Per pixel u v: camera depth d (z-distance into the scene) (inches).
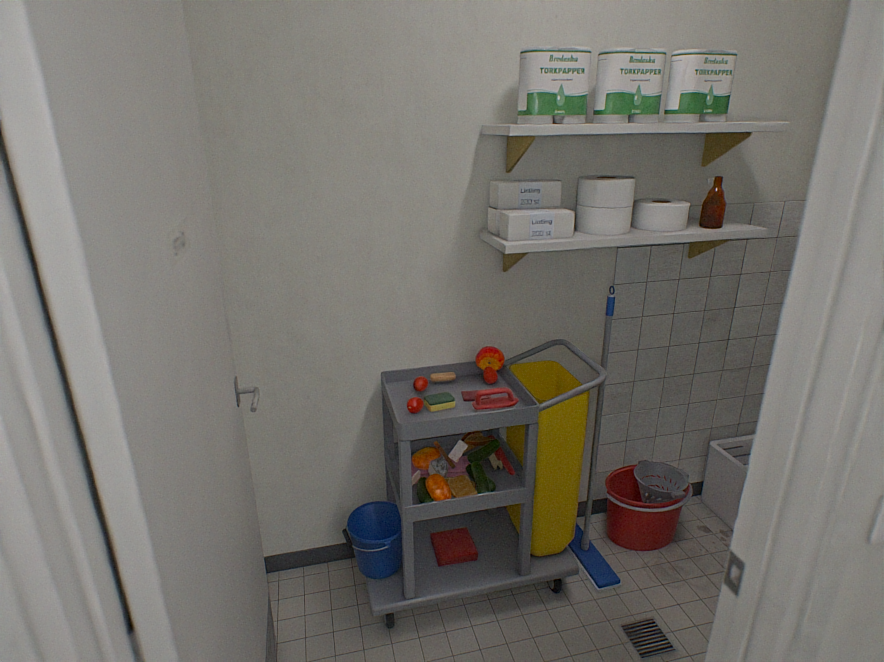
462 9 69.26
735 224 81.69
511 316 85.49
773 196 89.37
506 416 70.87
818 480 30.43
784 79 82.86
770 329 98.37
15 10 19.32
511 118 75.26
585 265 85.53
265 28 64.97
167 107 40.51
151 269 32.32
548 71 67.07
